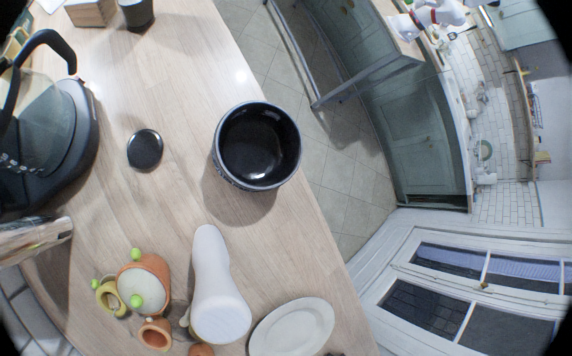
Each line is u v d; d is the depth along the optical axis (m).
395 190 1.867
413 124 1.292
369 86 1.214
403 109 1.303
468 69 0.907
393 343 0.672
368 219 1.671
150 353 0.194
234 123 0.254
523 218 0.590
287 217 0.314
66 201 0.159
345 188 1.543
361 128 1.657
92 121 0.161
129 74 0.203
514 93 0.601
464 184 1.070
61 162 0.133
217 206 0.267
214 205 0.265
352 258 1.570
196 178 0.255
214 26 0.259
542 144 0.482
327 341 0.354
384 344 0.693
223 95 0.271
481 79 0.842
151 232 0.223
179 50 0.236
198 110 0.255
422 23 0.538
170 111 0.237
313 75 1.441
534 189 0.605
